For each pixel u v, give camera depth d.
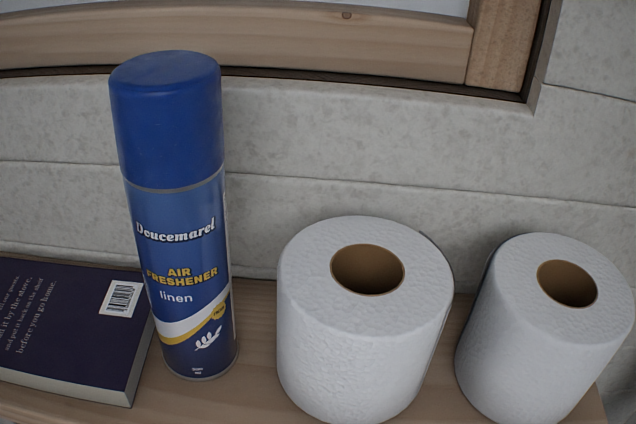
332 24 0.319
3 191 0.380
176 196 0.240
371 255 0.317
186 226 0.252
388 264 0.313
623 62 0.288
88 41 0.328
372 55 0.332
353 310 0.269
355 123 0.332
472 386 0.324
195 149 0.230
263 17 0.318
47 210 0.390
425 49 0.327
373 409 0.300
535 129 0.326
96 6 0.325
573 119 0.319
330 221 0.329
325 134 0.338
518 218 0.374
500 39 0.317
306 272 0.290
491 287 0.296
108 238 0.406
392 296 0.279
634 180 0.345
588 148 0.332
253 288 0.411
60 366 0.306
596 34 0.279
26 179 0.371
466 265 0.406
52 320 0.337
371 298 0.277
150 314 0.358
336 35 0.324
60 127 0.341
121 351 0.323
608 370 0.502
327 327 0.260
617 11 0.267
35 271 0.374
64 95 0.324
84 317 0.343
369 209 0.375
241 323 0.381
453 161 0.346
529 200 0.364
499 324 0.287
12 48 0.329
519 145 0.335
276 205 0.377
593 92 0.305
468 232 0.384
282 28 0.322
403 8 0.336
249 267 0.420
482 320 0.307
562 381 0.273
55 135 0.345
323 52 0.332
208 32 0.325
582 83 0.301
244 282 0.415
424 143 0.339
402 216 0.378
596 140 0.327
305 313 0.266
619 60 0.288
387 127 0.333
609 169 0.341
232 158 0.353
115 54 0.335
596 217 0.369
